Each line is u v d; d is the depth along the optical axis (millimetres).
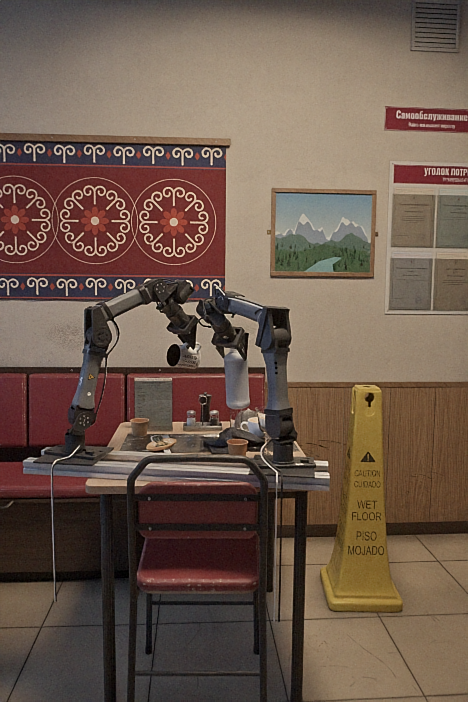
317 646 2033
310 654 1987
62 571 2492
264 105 2723
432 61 2755
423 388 2922
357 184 2793
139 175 2712
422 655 1984
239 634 2102
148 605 1946
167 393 2220
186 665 1921
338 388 2891
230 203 2761
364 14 2710
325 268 2820
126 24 2641
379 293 2859
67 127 2671
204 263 2776
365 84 2745
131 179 2711
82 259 2732
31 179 2679
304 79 2723
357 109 2755
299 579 1687
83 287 2746
